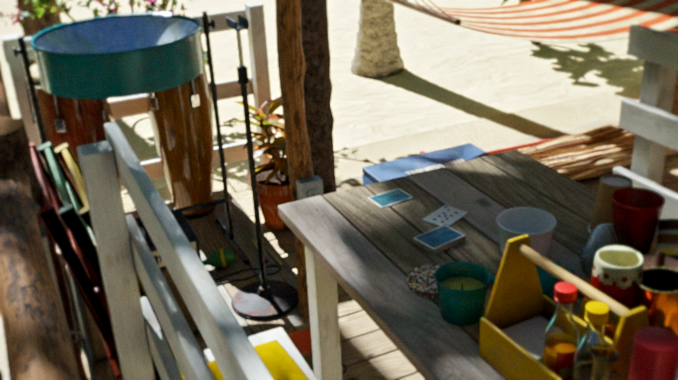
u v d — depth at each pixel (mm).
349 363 2748
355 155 4444
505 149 4328
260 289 2837
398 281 1492
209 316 935
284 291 2880
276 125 3468
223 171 3133
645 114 2049
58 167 1936
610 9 3812
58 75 2586
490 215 1718
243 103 2545
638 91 5207
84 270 1703
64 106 3020
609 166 3969
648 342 954
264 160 3808
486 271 1364
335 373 1944
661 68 2001
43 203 1718
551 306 1275
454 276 1398
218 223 3403
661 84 2021
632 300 1296
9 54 3154
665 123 1996
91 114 3075
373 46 5721
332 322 1881
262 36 3571
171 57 2623
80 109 3043
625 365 1053
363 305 1447
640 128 2076
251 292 2877
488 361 1252
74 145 3082
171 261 1114
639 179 2126
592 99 5108
